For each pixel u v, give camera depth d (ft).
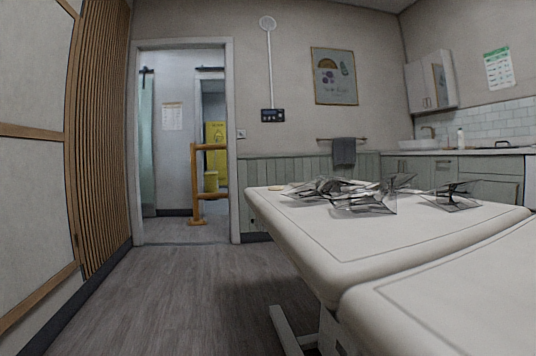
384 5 8.837
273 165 8.428
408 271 1.050
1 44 2.166
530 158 3.245
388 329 0.693
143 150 11.875
